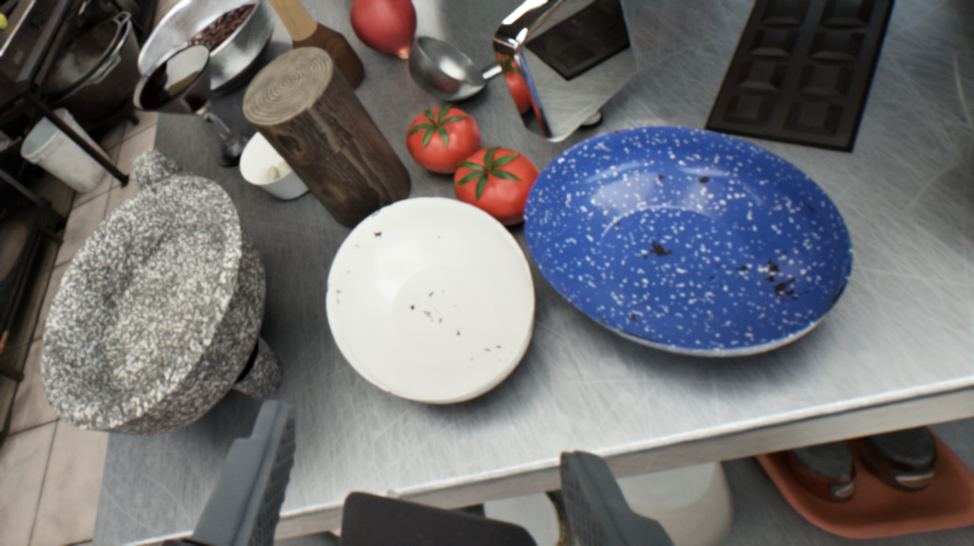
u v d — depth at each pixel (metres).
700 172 0.319
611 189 0.346
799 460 0.581
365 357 0.357
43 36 2.397
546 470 0.281
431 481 0.305
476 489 0.299
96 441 1.560
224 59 0.652
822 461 0.568
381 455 0.328
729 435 0.252
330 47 0.557
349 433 0.348
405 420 0.334
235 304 0.341
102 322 0.449
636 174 0.341
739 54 0.363
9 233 2.445
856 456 0.625
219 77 0.667
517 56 0.334
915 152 0.279
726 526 0.630
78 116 3.072
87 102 2.678
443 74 0.446
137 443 0.438
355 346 0.363
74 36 3.963
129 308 0.462
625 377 0.286
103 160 2.393
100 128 2.829
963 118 0.277
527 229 0.331
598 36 0.352
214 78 0.667
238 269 0.349
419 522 0.089
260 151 0.561
